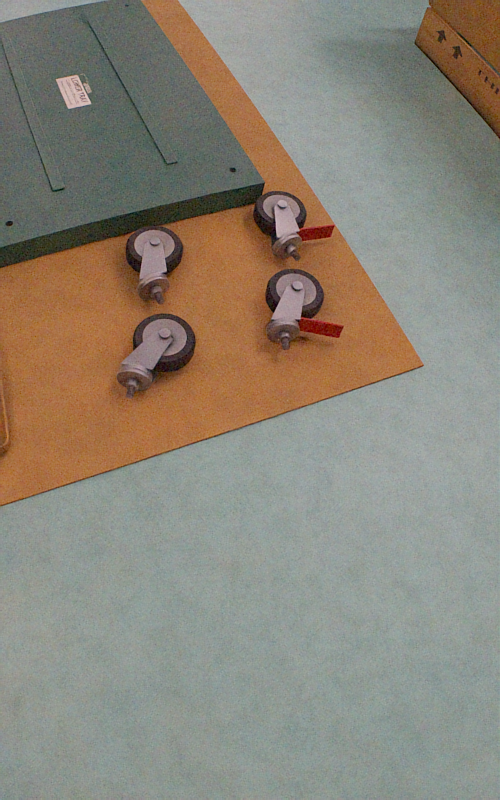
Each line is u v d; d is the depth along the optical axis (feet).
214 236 3.151
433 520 2.614
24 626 2.162
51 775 1.914
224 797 1.977
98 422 2.584
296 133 3.659
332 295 3.083
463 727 2.207
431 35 4.245
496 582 2.518
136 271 2.934
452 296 3.223
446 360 3.020
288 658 2.261
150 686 2.137
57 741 1.982
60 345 2.727
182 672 2.180
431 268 3.294
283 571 2.420
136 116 3.323
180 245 2.950
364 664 2.287
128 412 2.626
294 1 4.497
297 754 2.090
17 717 1.996
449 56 4.158
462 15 3.813
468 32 3.869
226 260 3.088
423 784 2.080
